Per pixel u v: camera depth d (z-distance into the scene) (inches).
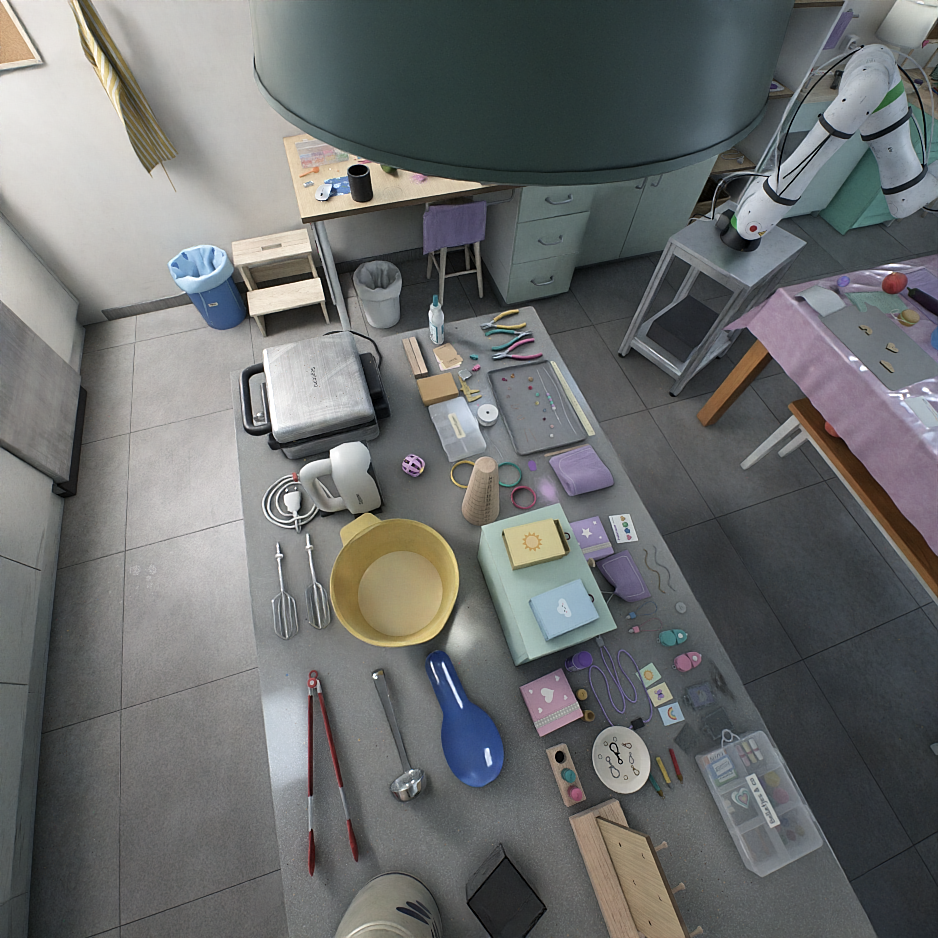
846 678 64.22
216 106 71.83
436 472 39.14
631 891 24.09
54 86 63.43
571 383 44.28
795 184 54.52
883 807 56.51
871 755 59.43
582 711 30.01
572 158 5.40
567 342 95.55
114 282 90.19
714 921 25.04
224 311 91.68
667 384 90.52
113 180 75.67
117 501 75.64
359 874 25.88
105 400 85.90
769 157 108.59
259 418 39.77
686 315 86.39
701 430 85.19
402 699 30.51
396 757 28.85
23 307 73.80
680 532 74.99
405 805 27.60
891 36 87.49
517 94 4.91
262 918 50.41
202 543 72.39
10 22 56.48
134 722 59.81
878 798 57.00
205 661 63.82
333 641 32.24
